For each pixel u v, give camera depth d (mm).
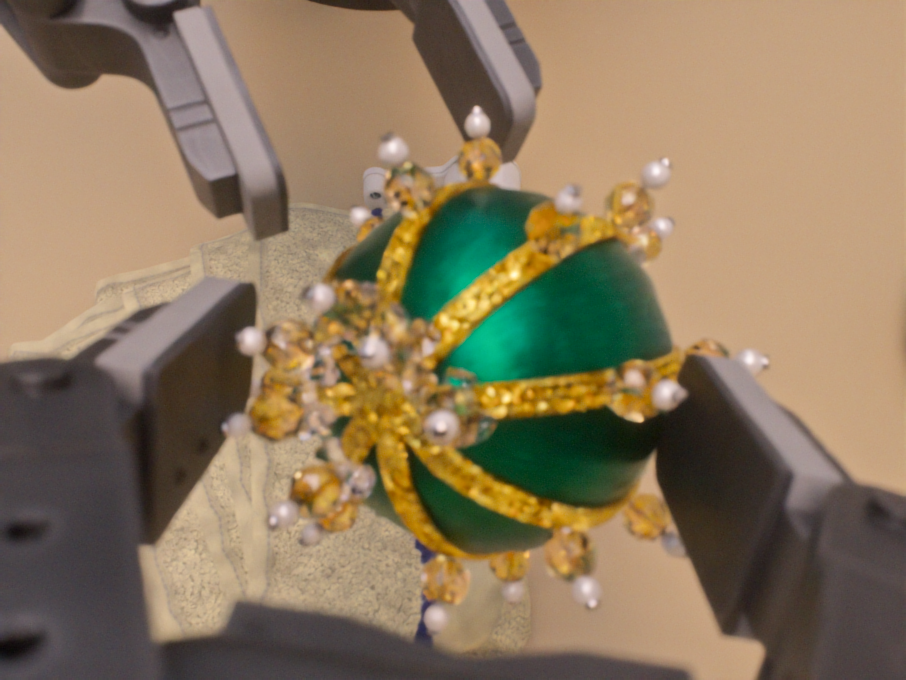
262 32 438
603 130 410
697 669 267
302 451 268
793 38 463
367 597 233
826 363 338
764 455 80
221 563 253
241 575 251
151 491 80
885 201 393
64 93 402
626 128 412
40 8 125
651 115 419
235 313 100
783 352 340
